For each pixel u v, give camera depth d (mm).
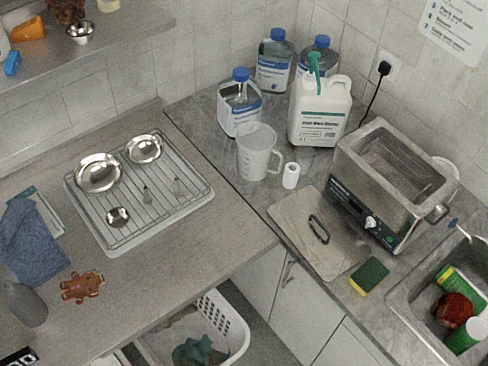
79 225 1209
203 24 1372
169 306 1079
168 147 1395
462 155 1311
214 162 1370
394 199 1073
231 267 1154
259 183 1328
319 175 1357
